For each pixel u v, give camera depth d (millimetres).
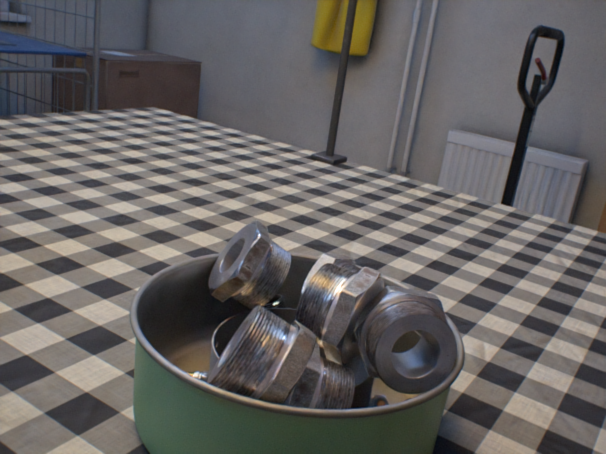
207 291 583
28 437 447
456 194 1297
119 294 671
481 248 991
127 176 1081
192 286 567
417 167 2790
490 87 2547
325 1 2717
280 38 3065
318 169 1328
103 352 563
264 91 3178
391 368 437
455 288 821
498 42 2497
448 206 1199
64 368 532
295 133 3120
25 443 441
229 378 385
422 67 2615
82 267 720
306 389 414
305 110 3062
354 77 2881
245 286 530
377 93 2831
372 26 2724
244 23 3168
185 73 3093
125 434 465
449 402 567
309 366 418
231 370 383
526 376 632
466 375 617
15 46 2205
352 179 1289
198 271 568
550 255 1008
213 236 872
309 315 458
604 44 2291
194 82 3162
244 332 389
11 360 531
